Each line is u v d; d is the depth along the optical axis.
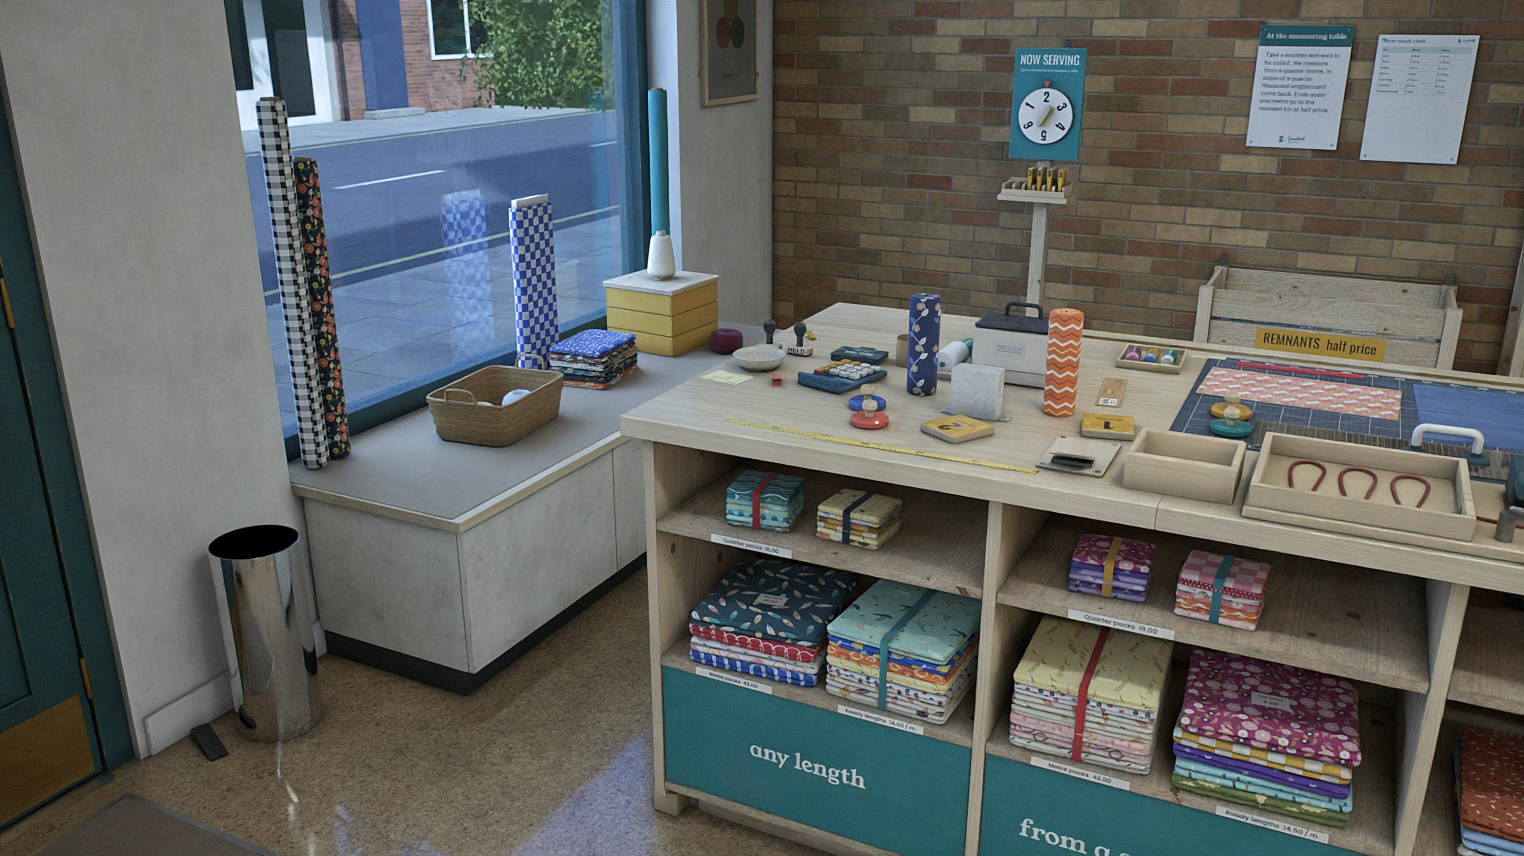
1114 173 4.592
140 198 2.558
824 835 2.371
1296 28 4.160
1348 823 1.919
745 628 2.330
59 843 2.484
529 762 2.759
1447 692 1.750
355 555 3.046
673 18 4.370
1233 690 2.044
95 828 2.531
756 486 2.293
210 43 2.654
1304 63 4.181
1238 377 2.460
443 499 2.952
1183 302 4.616
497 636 3.039
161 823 2.547
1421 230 4.177
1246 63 4.273
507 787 2.670
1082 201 4.678
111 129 2.475
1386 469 1.918
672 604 2.443
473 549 2.899
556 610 3.263
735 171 4.944
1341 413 2.243
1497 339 4.168
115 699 2.707
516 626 3.106
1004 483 1.934
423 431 3.435
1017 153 4.482
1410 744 1.879
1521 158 3.980
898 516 2.268
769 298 5.414
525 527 3.077
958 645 2.188
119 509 2.623
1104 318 4.774
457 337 6.415
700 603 2.415
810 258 5.287
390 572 3.004
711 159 4.750
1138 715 2.006
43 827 2.537
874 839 2.320
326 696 3.028
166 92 2.575
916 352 2.333
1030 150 4.457
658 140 4.400
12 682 2.504
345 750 2.805
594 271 8.057
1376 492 1.833
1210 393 2.357
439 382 3.697
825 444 2.096
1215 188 4.443
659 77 4.468
